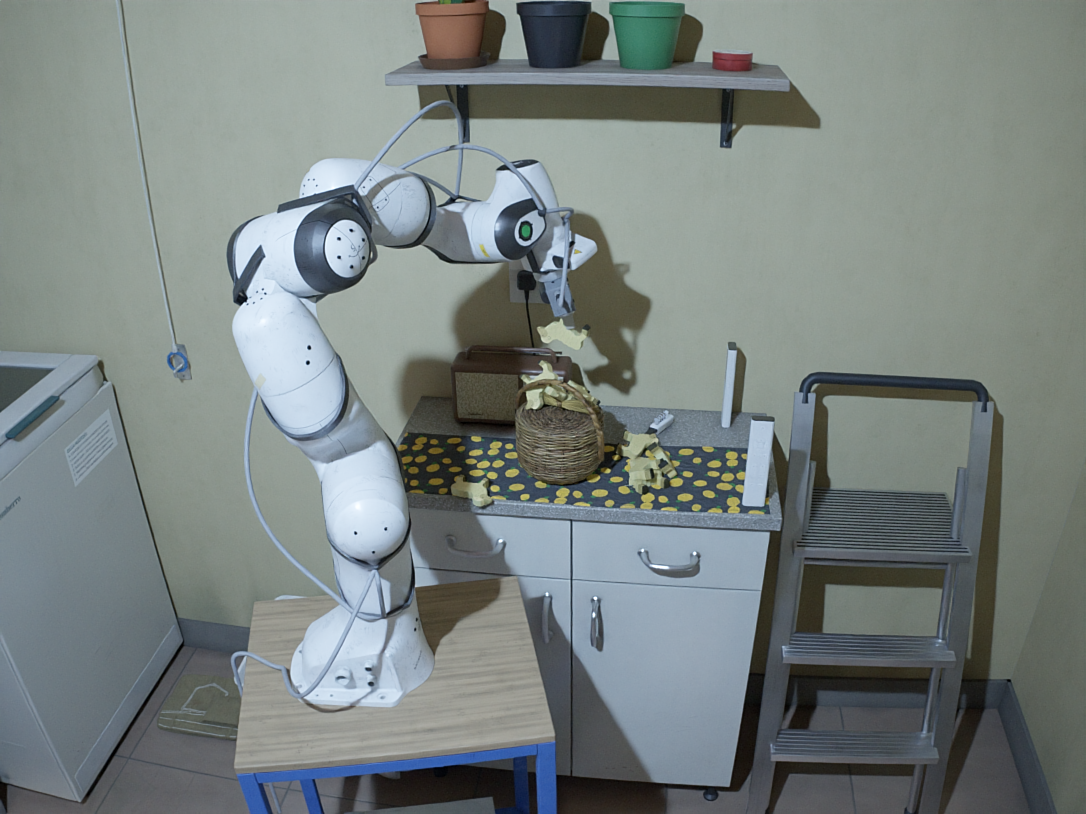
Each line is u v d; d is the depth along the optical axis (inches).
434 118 68.31
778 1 61.21
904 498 76.87
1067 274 67.21
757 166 66.95
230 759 83.95
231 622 96.13
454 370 72.50
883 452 76.59
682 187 68.46
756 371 74.66
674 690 71.99
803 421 70.73
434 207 49.69
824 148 65.63
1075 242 65.95
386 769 48.76
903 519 74.05
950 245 67.61
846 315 71.41
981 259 67.74
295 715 50.56
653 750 75.64
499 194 55.10
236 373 81.10
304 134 70.05
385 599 49.71
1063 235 65.85
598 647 70.75
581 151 68.16
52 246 77.46
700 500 64.62
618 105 66.20
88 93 70.30
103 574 81.58
